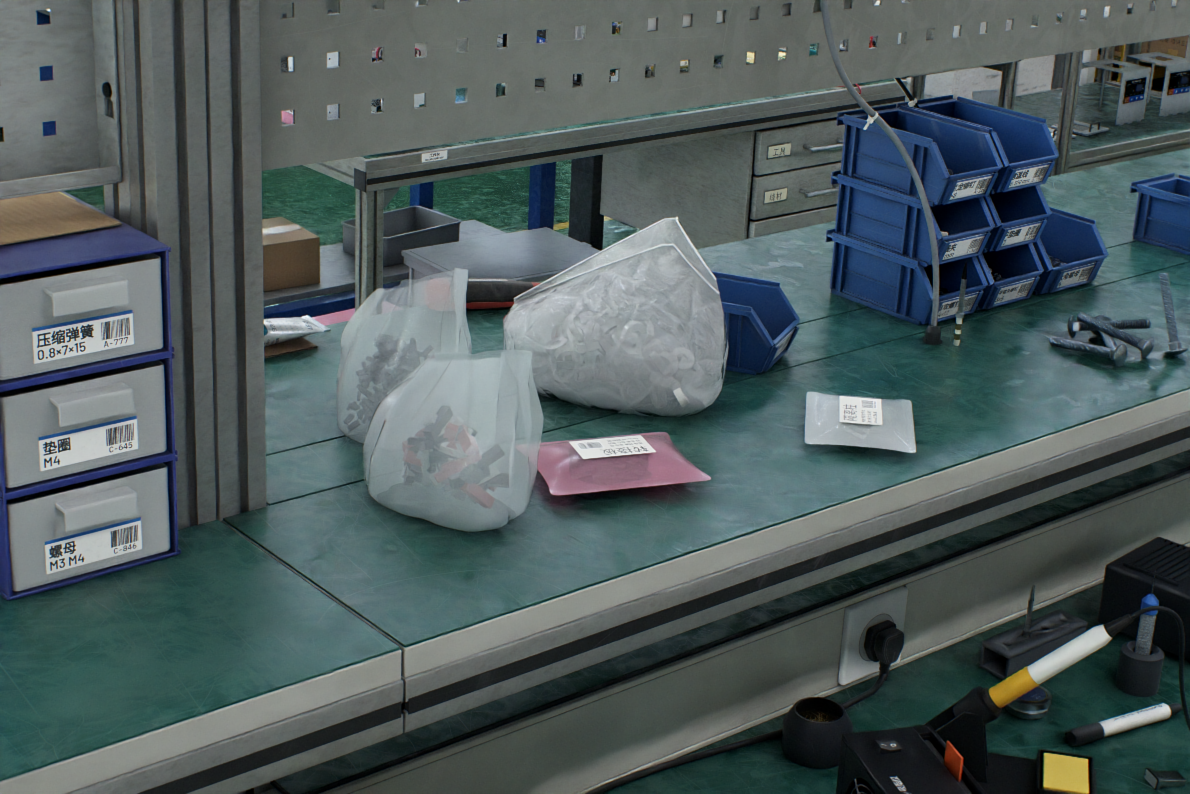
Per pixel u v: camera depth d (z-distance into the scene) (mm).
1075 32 1963
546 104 1559
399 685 1282
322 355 1772
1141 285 2081
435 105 1491
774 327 1833
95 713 1183
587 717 1720
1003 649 1978
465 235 5378
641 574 1401
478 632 1316
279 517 1450
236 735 1211
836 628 1911
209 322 1389
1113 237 2247
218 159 1353
